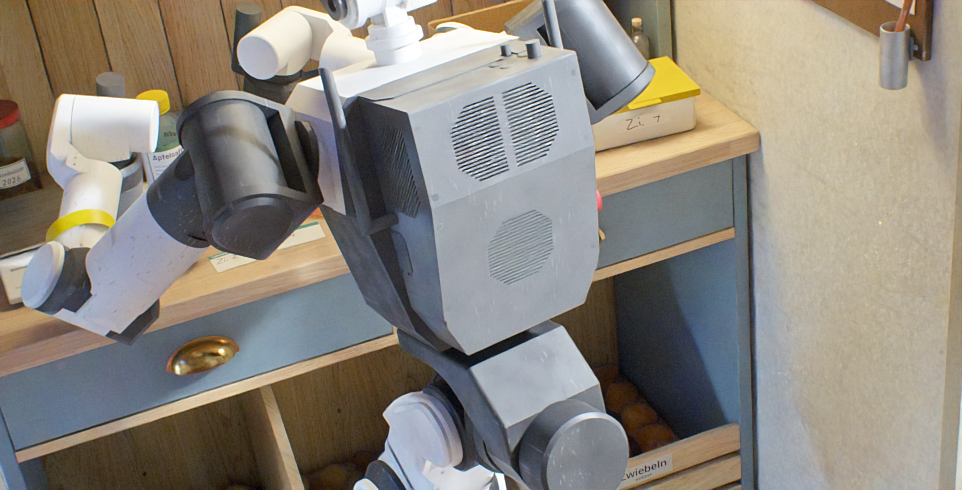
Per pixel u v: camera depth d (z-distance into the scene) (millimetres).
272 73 1983
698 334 2573
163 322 1983
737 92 2258
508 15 2135
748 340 2435
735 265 2354
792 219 2206
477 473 1921
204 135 1496
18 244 2056
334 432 2810
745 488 2588
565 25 1659
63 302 1587
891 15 1794
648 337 2806
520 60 1501
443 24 1929
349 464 2844
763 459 2552
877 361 2087
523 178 1487
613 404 2848
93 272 1578
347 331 2129
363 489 1997
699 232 2294
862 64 1908
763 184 2263
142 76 2357
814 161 2096
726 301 2424
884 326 2042
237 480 2775
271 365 2106
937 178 1821
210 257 2068
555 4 1649
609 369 2915
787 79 2102
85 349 1957
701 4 2289
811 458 2374
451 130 1433
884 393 2094
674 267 2590
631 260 2269
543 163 1493
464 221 1469
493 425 1591
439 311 1516
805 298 2238
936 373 1949
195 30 2357
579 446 1563
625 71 1678
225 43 2385
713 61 2305
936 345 1930
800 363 2316
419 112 1412
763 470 2565
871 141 1940
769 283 2339
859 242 2041
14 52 2264
